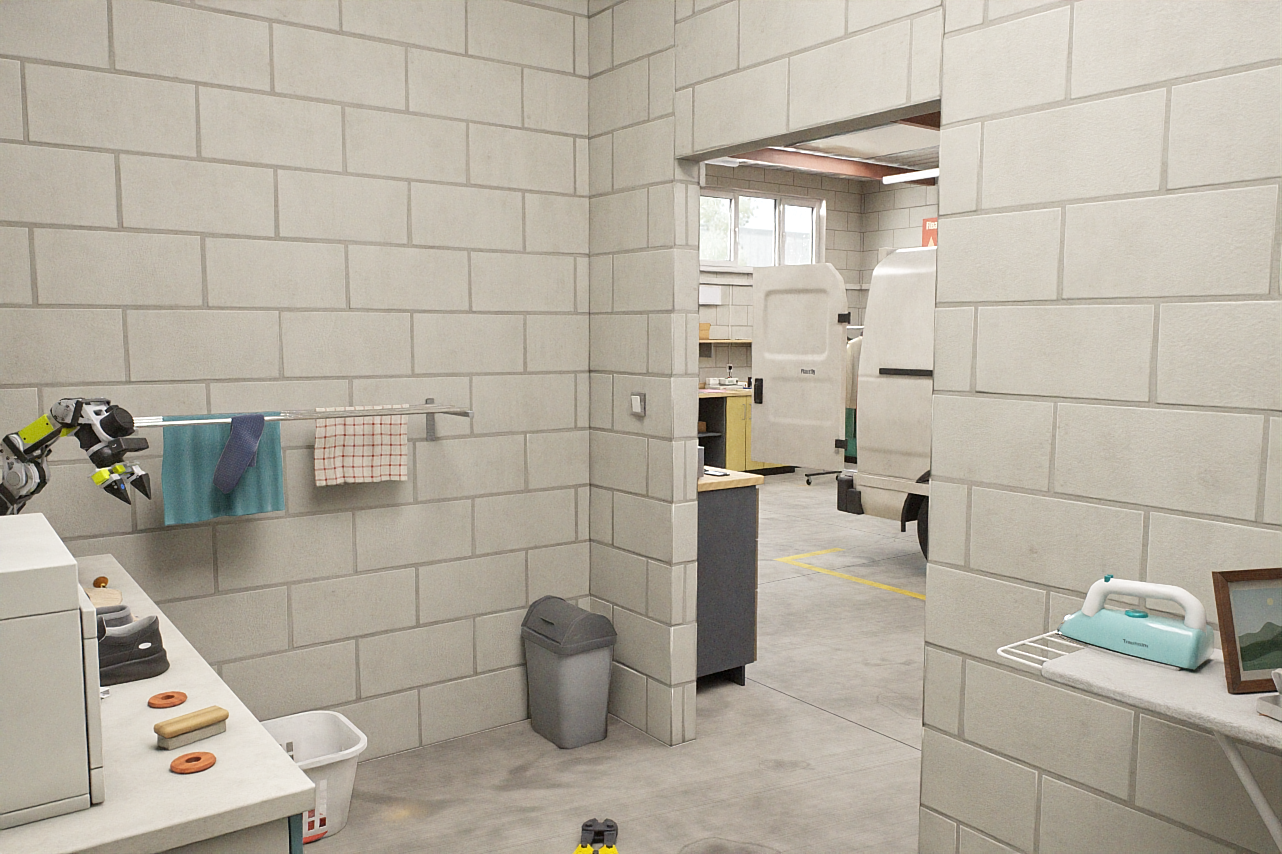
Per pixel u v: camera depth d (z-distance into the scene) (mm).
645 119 3535
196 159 3017
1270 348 1945
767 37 3018
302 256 3225
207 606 3137
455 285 3548
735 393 10025
